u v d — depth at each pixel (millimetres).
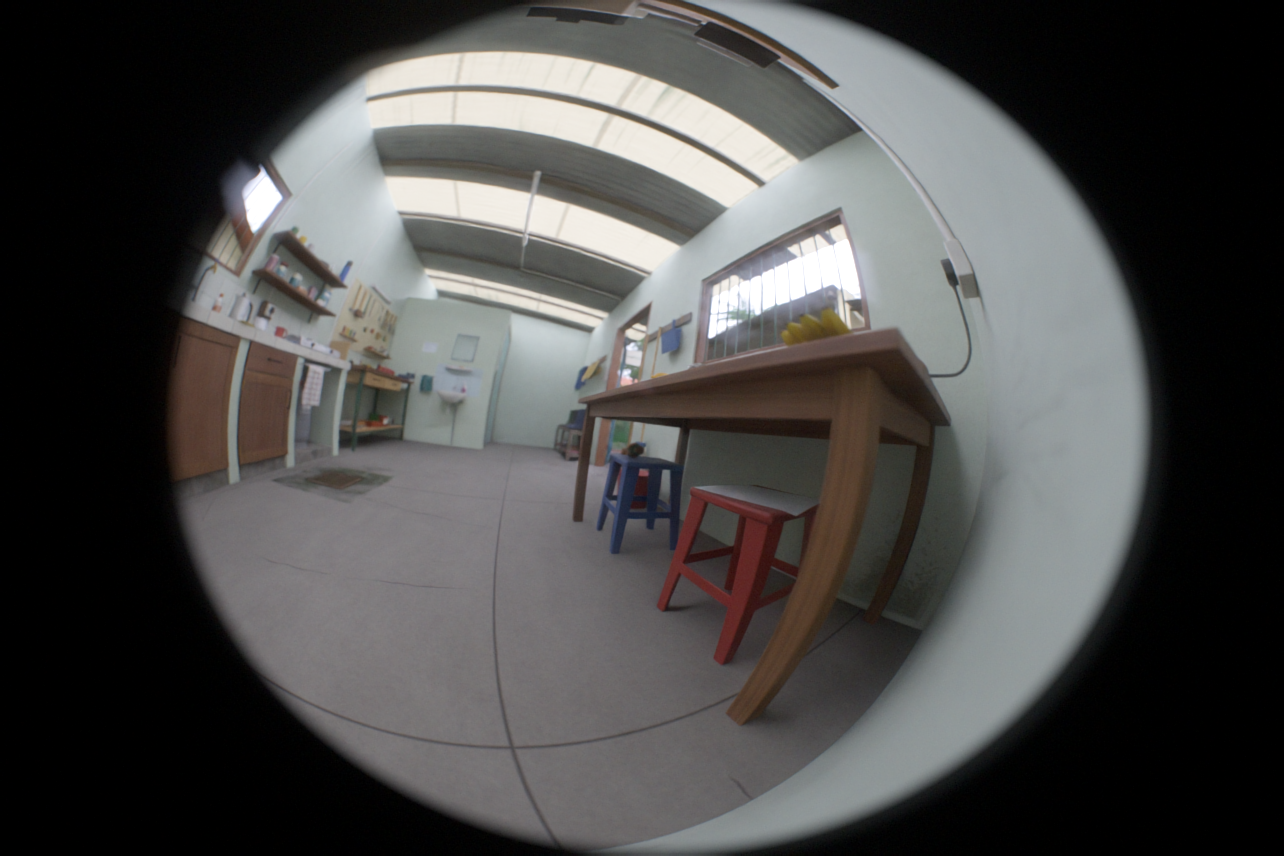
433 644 308
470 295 3917
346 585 316
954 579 309
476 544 865
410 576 512
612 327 3854
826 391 319
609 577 849
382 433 2610
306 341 749
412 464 1738
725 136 941
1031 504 51
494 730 149
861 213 730
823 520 282
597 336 4650
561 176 1438
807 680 339
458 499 1300
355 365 1476
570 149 1142
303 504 495
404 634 290
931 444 528
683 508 1668
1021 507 66
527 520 1257
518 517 1270
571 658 416
